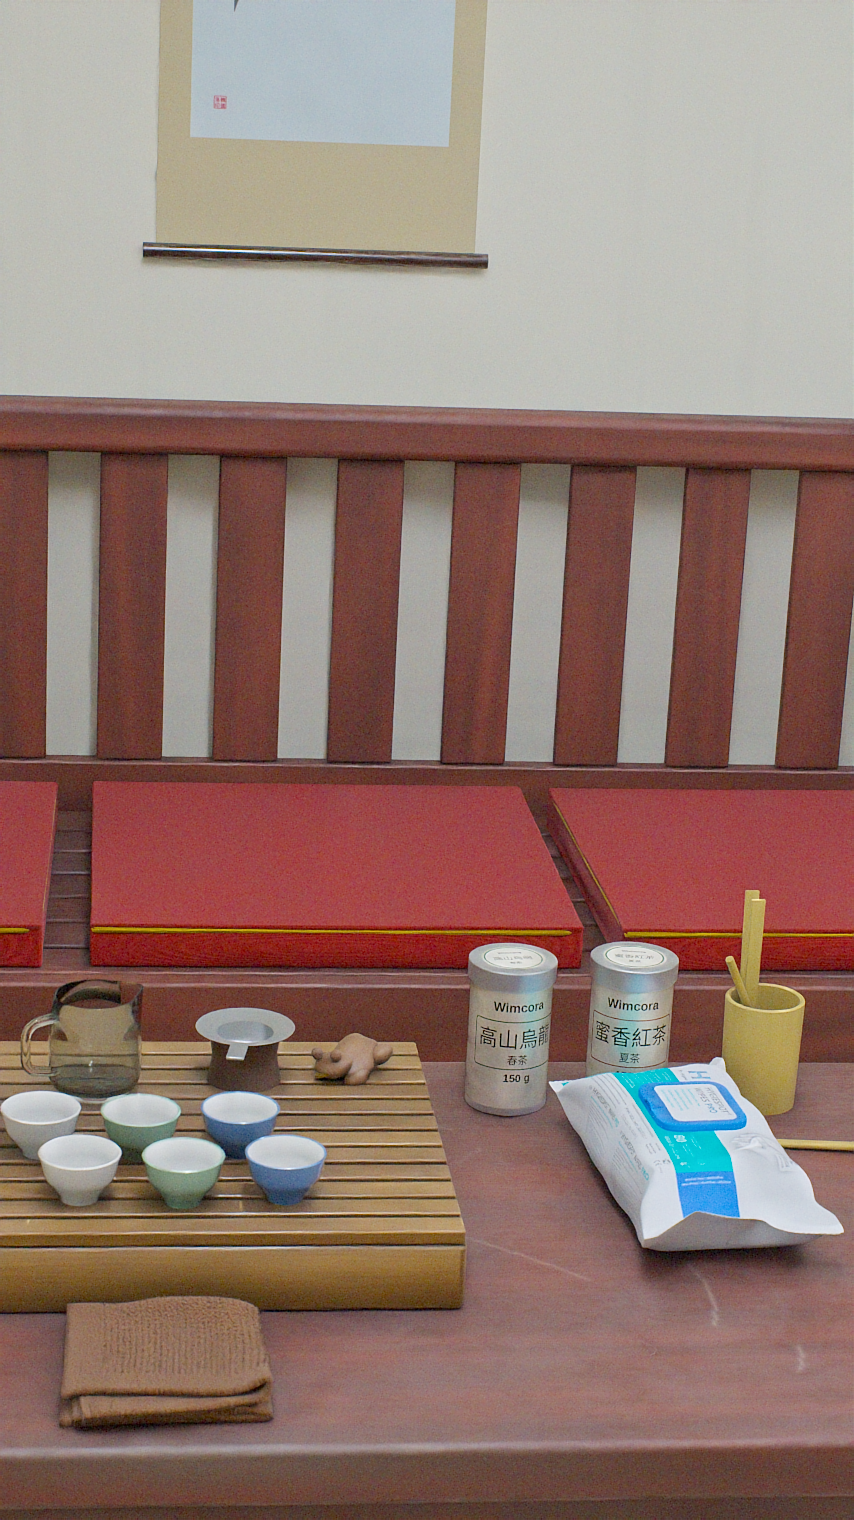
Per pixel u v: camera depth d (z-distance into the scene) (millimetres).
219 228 3394
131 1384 1922
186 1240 2054
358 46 3350
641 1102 2281
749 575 3592
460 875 3176
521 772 3551
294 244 3409
